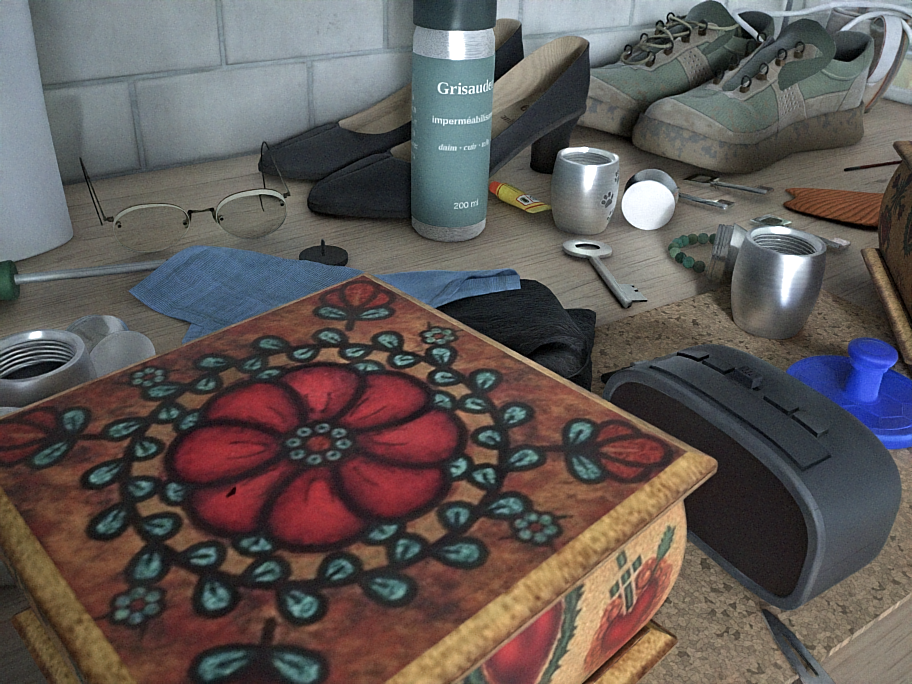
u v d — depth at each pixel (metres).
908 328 0.439
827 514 0.265
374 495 0.206
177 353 0.260
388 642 0.169
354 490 0.207
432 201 0.556
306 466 0.215
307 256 0.532
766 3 0.994
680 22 0.818
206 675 0.161
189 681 0.160
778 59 0.728
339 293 0.294
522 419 0.233
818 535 0.263
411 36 0.753
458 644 0.170
